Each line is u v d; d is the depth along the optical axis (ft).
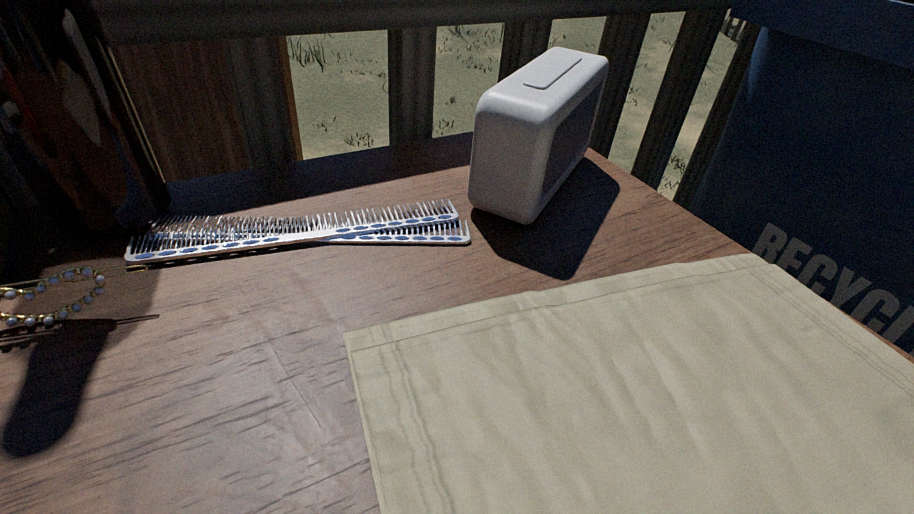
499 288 0.851
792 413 0.673
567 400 0.661
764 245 1.744
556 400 0.659
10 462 0.557
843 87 1.395
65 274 0.679
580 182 1.170
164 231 0.892
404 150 1.232
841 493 0.587
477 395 0.656
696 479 0.588
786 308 0.845
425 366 0.687
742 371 0.726
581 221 1.037
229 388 0.654
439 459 0.581
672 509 0.556
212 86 3.878
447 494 0.550
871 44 1.250
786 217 1.647
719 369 0.726
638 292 0.849
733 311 0.829
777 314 0.831
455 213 0.995
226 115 4.061
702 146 2.360
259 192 1.032
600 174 1.209
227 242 0.868
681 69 1.898
